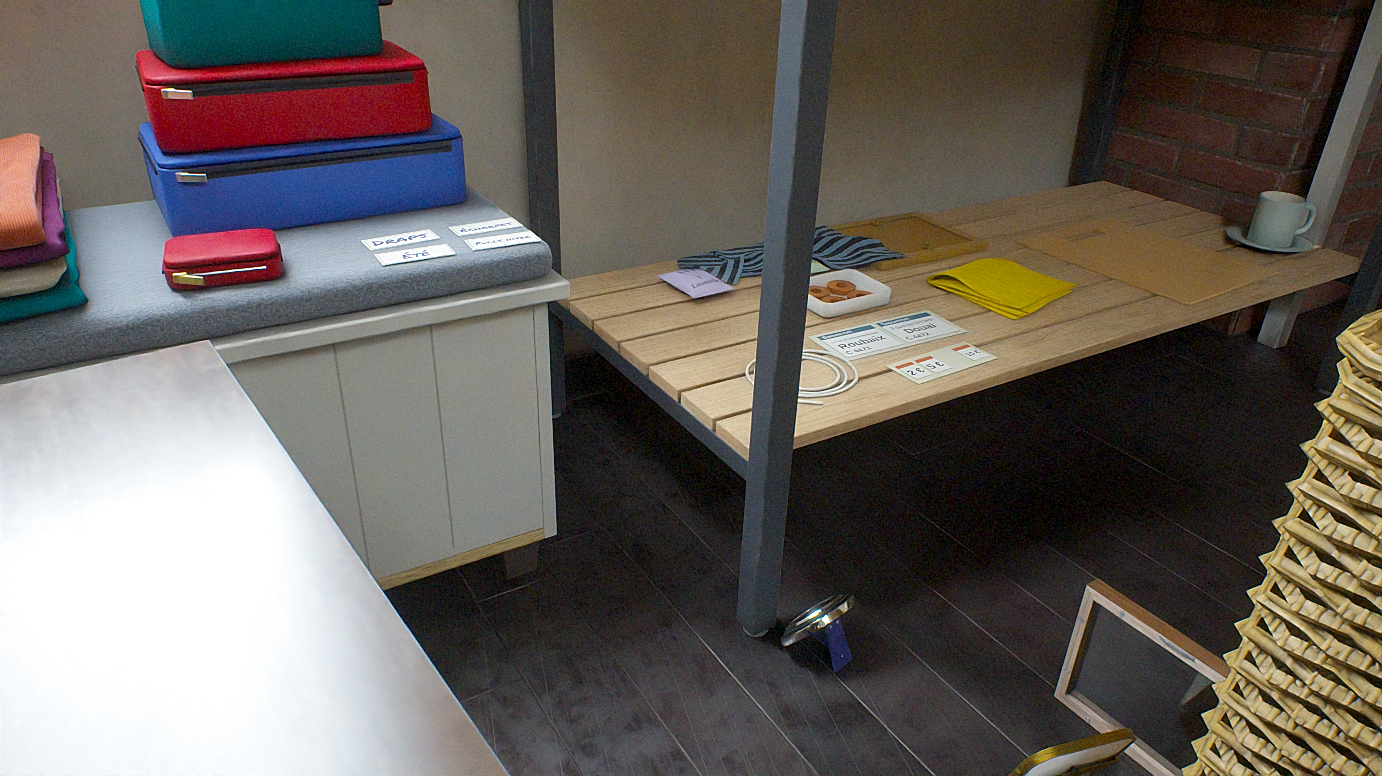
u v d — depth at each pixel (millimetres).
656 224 1645
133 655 287
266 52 984
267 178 1001
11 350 800
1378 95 1879
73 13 1103
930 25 1775
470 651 1124
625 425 1595
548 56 1334
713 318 1378
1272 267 1638
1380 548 553
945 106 1882
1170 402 1725
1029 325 1390
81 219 1045
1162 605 1234
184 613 304
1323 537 583
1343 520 673
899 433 1599
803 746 1016
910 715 1059
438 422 1066
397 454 1056
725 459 1119
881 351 1295
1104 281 1568
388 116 1044
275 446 392
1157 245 1706
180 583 316
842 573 1272
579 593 1220
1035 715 1064
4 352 798
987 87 1920
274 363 941
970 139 1957
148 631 296
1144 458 1553
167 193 964
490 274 1000
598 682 1087
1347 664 581
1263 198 1692
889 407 1161
